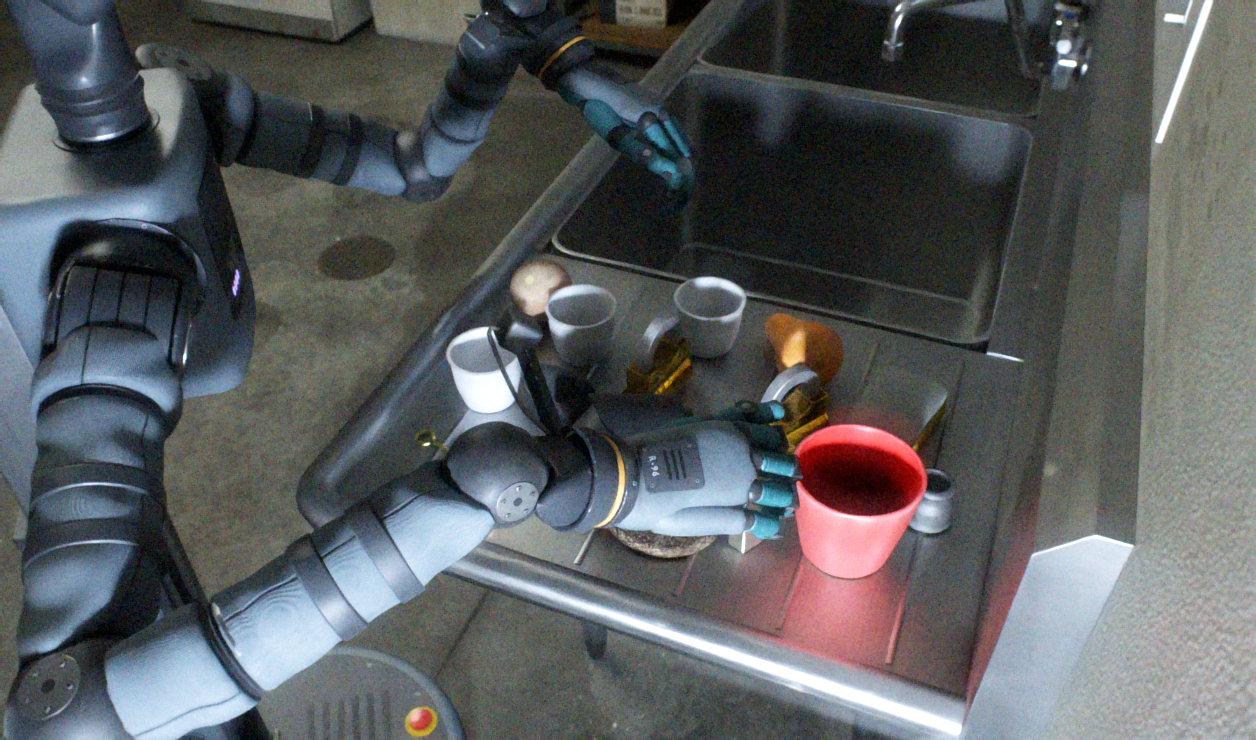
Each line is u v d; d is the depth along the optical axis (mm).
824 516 820
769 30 2044
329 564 560
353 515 573
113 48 755
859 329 1132
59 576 570
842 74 2097
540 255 1247
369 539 564
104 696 534
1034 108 1667
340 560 560
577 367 1092
